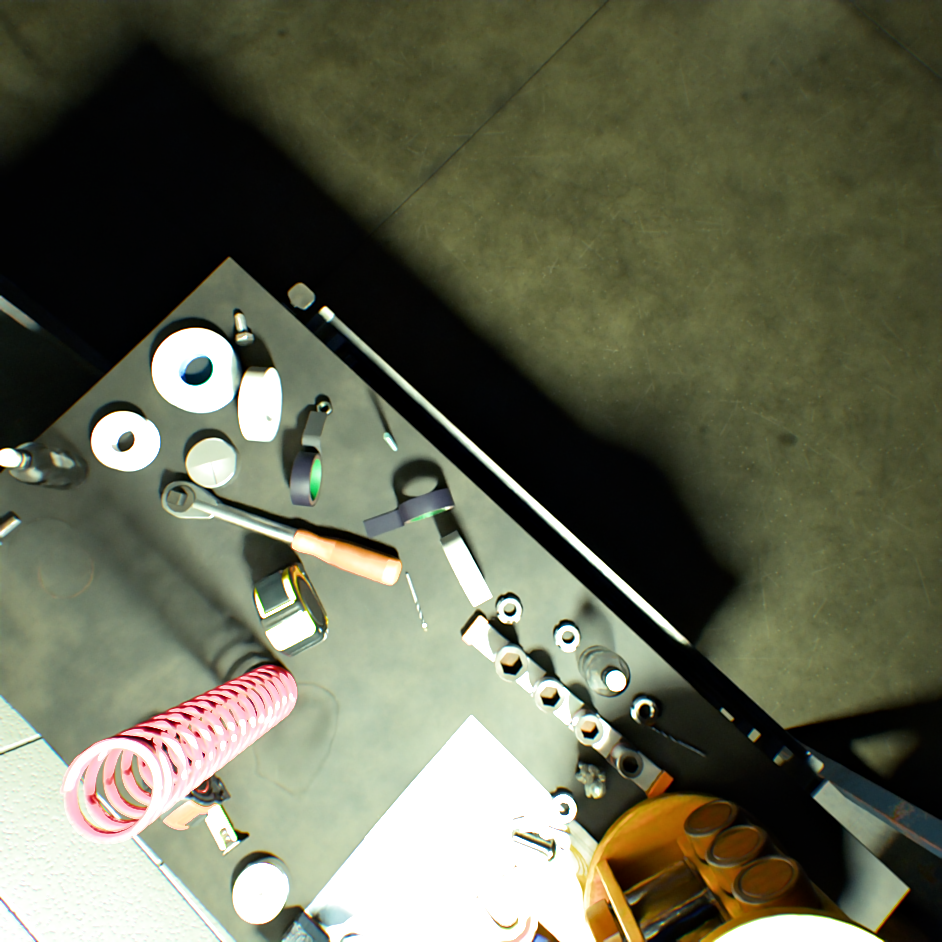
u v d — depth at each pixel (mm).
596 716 700
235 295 800
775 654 1716
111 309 1828
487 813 730
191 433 781
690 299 1823
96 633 756
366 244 1846
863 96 1884
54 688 750
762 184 1858
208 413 784
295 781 737
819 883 723
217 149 1878
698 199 1855
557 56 1904
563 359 1807
